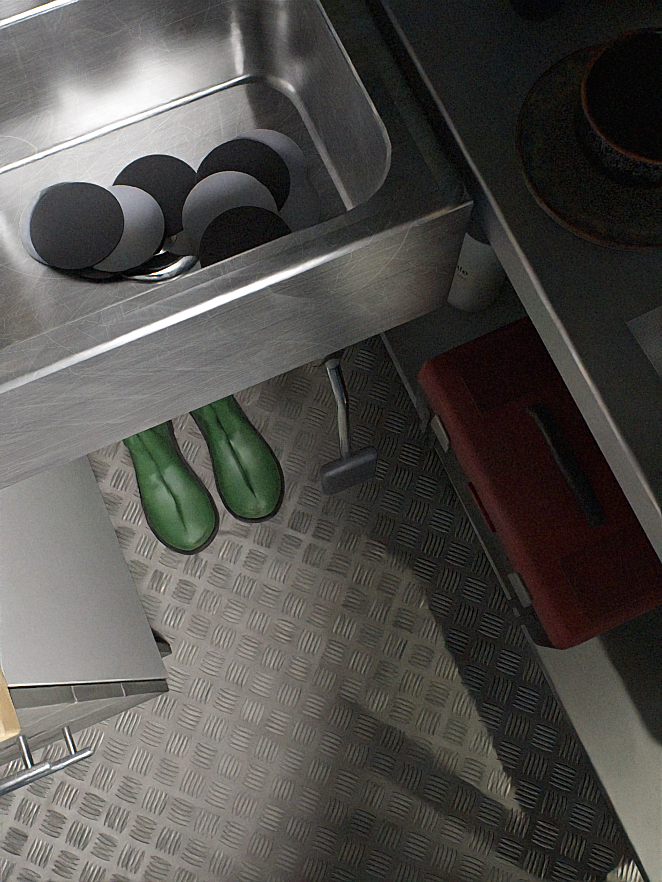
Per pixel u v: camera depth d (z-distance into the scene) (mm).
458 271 1185
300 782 1304
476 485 1065
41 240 706
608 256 562
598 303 553
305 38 671
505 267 597
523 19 611
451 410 1060
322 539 1401
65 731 1022
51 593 863
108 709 1055
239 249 700
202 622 1369
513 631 1357
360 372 1475
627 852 1271
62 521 1024
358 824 1287
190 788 1304
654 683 1142
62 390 577
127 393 627
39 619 794
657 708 1133
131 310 555
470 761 1308
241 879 1270
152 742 1323
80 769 1314
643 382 539
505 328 1088
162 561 1396
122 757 1318
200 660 1354
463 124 590
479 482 1047
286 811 1294
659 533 530
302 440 1445
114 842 1286
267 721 1328
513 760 1307
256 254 564
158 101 741
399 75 596
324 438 1445
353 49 604
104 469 1438
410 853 1276
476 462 1043
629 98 571
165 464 1344
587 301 554
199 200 705
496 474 1036
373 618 1366
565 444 1026
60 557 950
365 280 617
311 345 691
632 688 1141
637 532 1013
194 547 1365
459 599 1372
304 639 1359
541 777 1300
